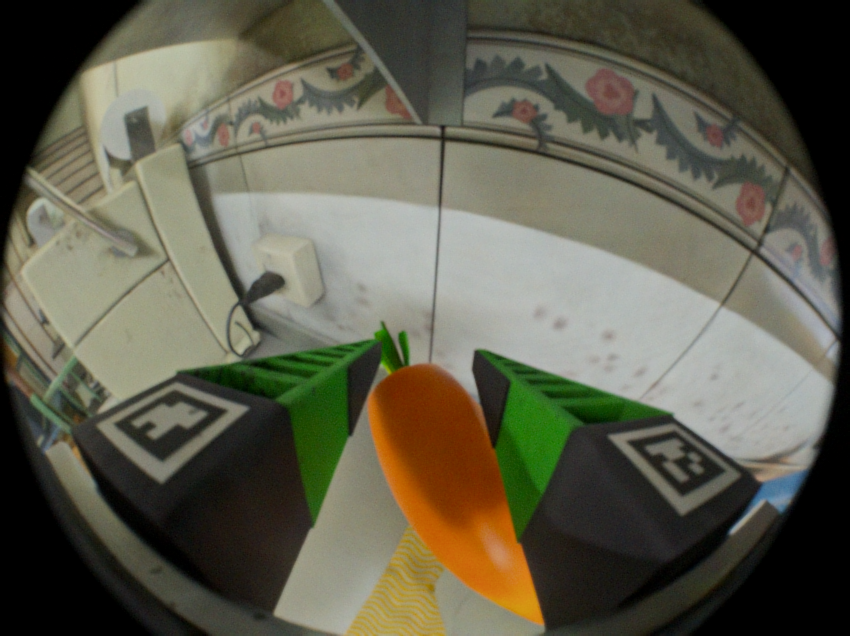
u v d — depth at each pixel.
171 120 0.214
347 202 0.212
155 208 0.199
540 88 0.100
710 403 0.160
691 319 0.135
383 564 0.207
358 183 0.195
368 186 0.194
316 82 0.140
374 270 0.253
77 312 0.119
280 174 0.218
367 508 0.260
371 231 0.223
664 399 0.191
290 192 0.229
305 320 0.384
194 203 0.254
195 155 0.243
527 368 0.065
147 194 0.181
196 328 0.316
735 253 0.088
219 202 0.292
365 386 0.072
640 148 0.094
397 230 0.212
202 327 0.327
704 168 0.075
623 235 0.134
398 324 0.291
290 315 0.402
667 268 0.128
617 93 0.081
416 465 0.064
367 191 0.197
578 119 0.103
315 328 0.385
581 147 0.113
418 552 0.220
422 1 0.073
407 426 0.071
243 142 0.202
